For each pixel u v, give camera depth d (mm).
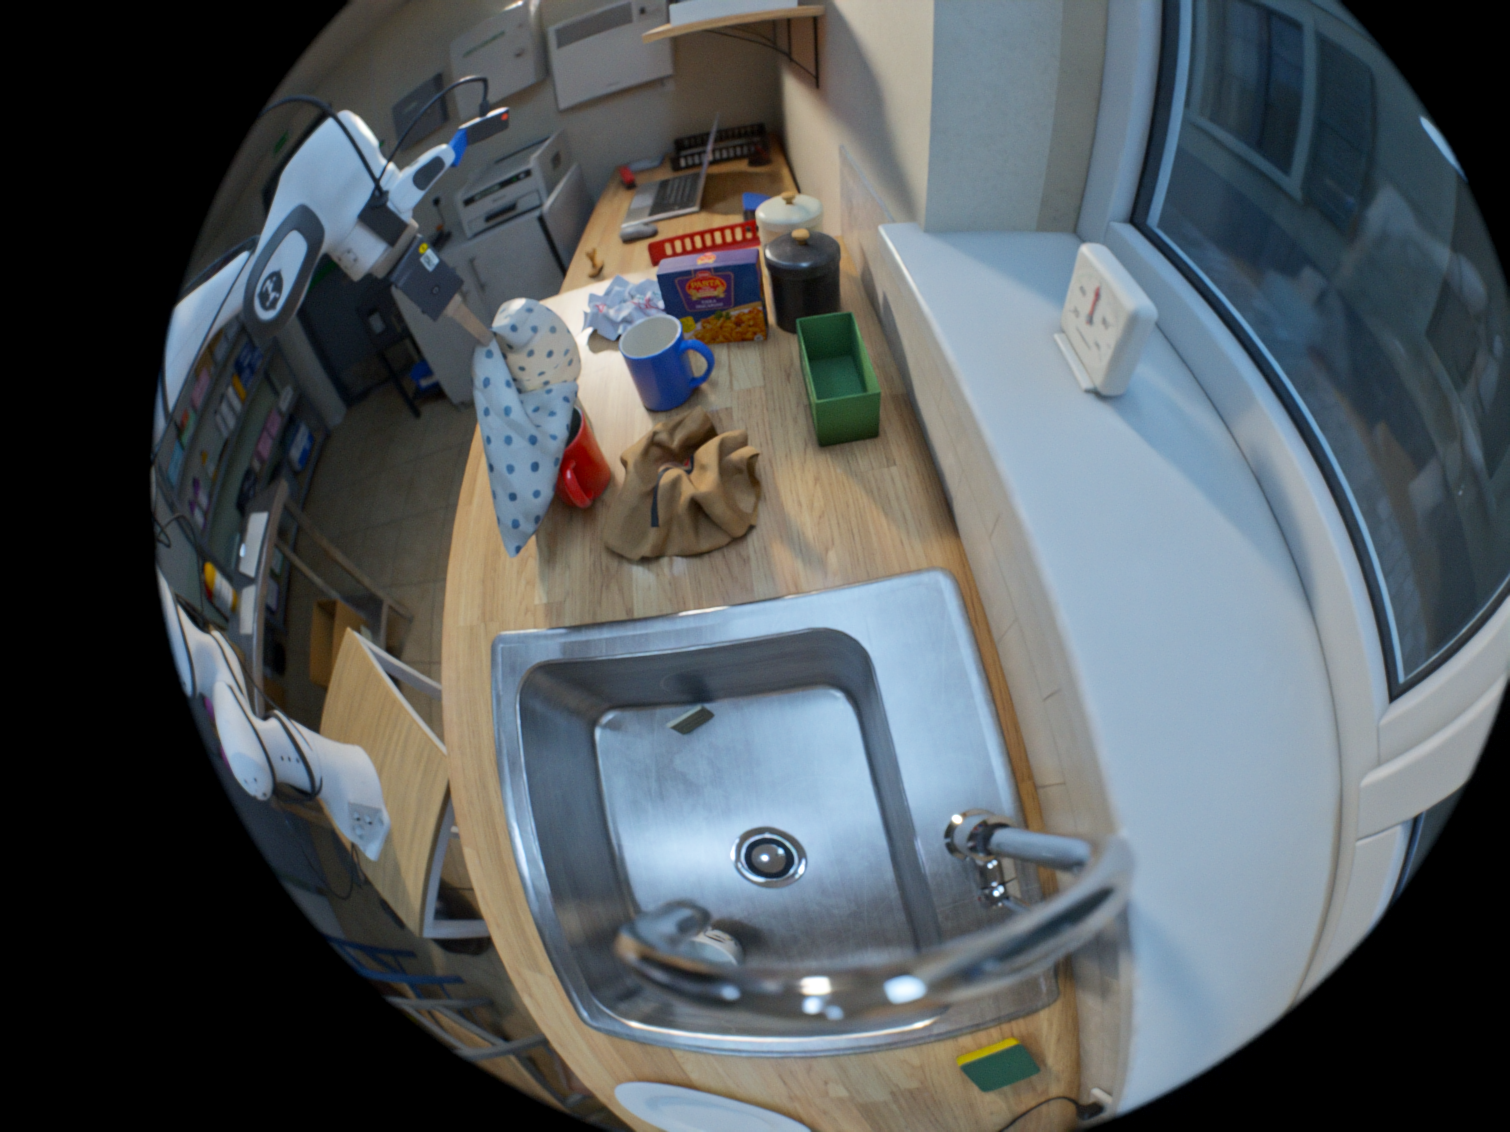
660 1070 151
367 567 1475
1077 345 363
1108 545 288
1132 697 236
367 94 612
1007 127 382
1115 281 296
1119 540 290
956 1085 150
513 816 356
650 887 455
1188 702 228
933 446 583
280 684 980
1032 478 316
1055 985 246
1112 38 268
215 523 638
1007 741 423
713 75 1437
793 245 639
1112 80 310
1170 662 244
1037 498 308
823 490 577
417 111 901
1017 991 252
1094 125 376
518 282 1531
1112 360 319
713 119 1610
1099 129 371
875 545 540
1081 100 351
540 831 362
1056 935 79
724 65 1409
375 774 366
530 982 210
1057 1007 224
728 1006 68
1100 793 216
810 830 517
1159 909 153
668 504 524
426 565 1502
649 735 580
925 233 477
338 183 135
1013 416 343
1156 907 155
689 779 550
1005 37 294
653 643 480
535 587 512
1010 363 372
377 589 1173
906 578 515
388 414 1995
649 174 1534
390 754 399
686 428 565
